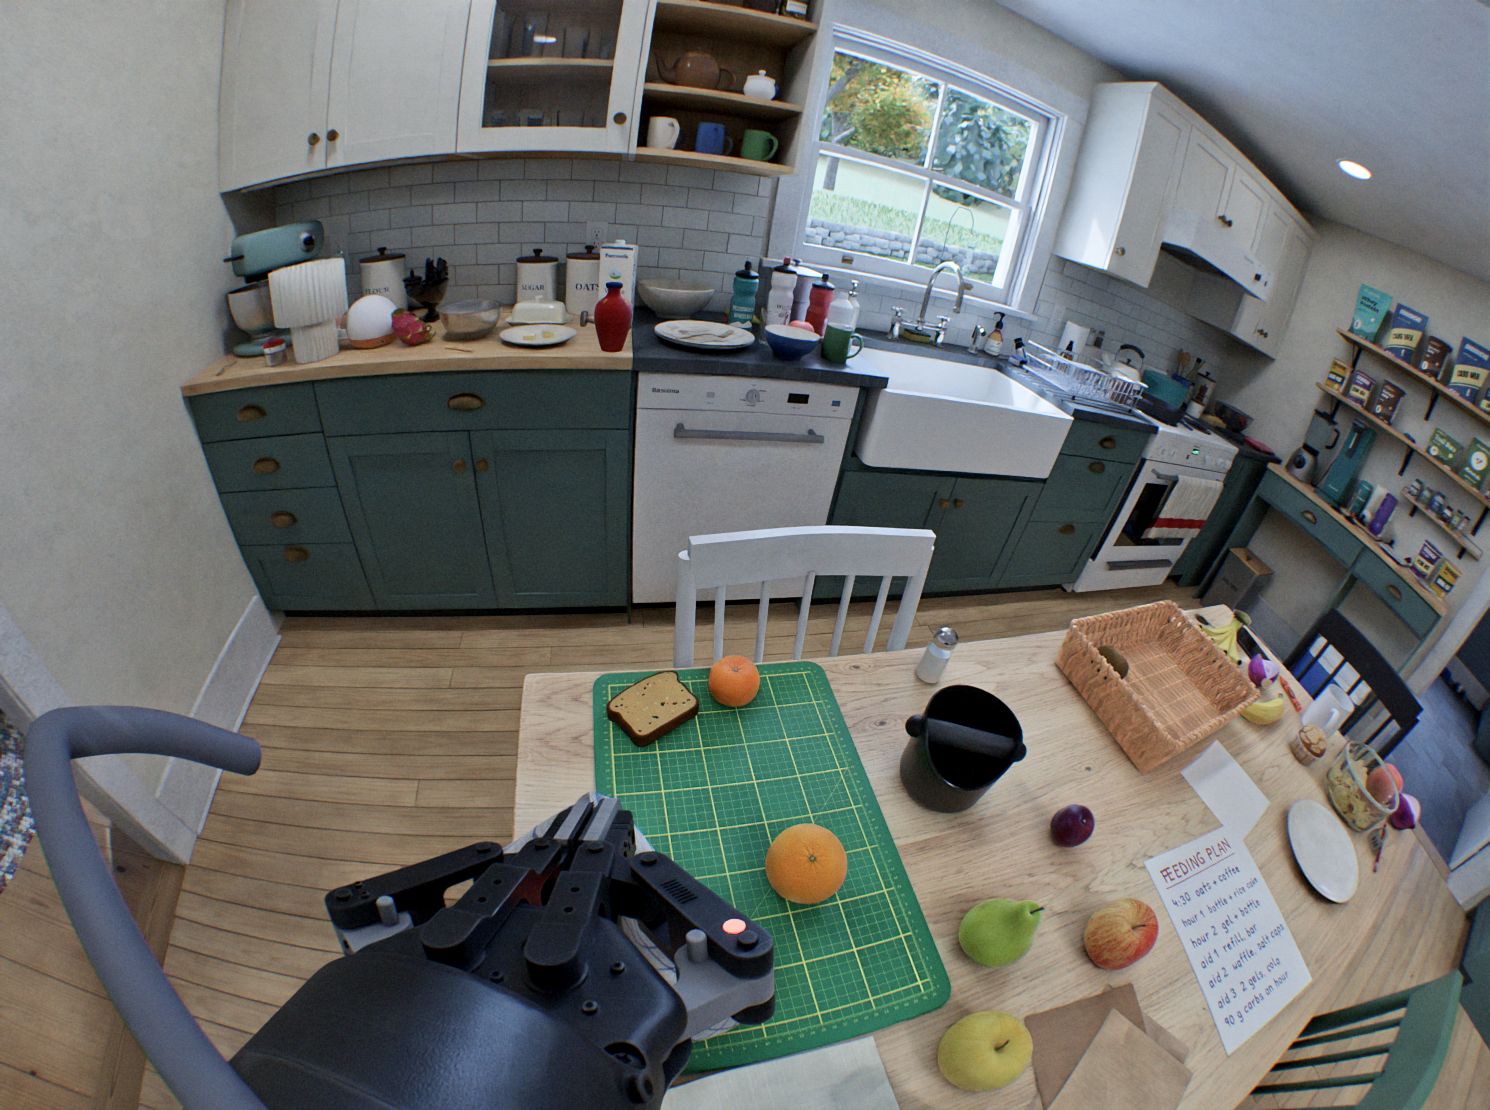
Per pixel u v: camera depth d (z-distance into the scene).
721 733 0.596
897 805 0.550
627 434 1.334
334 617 1.503
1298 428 1.981
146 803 0.630
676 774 0.543
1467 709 1.913
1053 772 0.604
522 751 0.531
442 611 1.605
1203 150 1.318
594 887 0.120
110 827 0.648
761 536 0.712
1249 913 0.416
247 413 0.965
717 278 1.685
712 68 1.078
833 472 1.554
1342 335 1.549
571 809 0.184
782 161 1.339
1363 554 1.477
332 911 0.095
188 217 0.705
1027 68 1.350
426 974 0.059
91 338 0.496
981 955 0.378
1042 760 0.619
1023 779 0.592
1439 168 0.520
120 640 0.653
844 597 0.819
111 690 0.602
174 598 0.869
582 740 0.559
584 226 1.474
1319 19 0.415
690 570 0.697
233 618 1.137
